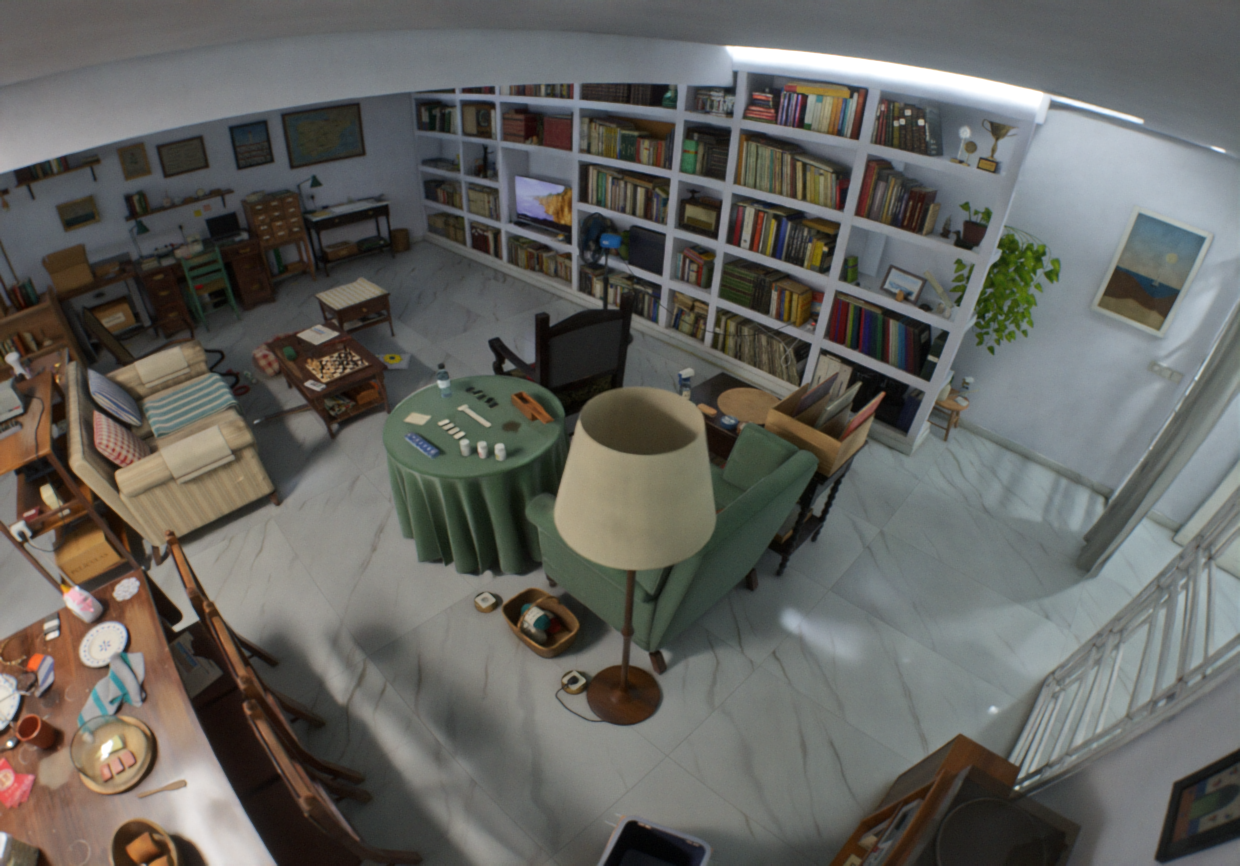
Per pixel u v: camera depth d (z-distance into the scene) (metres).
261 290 5.010
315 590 2.476
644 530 1.223
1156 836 0.789
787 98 3.065
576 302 5.315
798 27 1.382
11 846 0.711
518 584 2.644
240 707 1.523
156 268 4.100
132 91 1.237
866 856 1.267
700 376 4.334
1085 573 2.797
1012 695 2.182
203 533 2.668
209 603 1.342
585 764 1.930
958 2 0.622
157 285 4.180
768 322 3.975
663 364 4.451
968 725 2.072
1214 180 2.169
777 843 1.687
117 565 2.235
